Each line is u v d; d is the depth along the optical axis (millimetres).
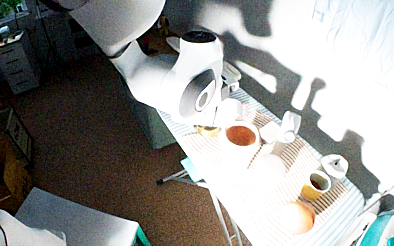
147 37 1430
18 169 1301
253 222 450
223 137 470
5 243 238
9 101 2309
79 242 448
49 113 2110
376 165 551
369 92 516
